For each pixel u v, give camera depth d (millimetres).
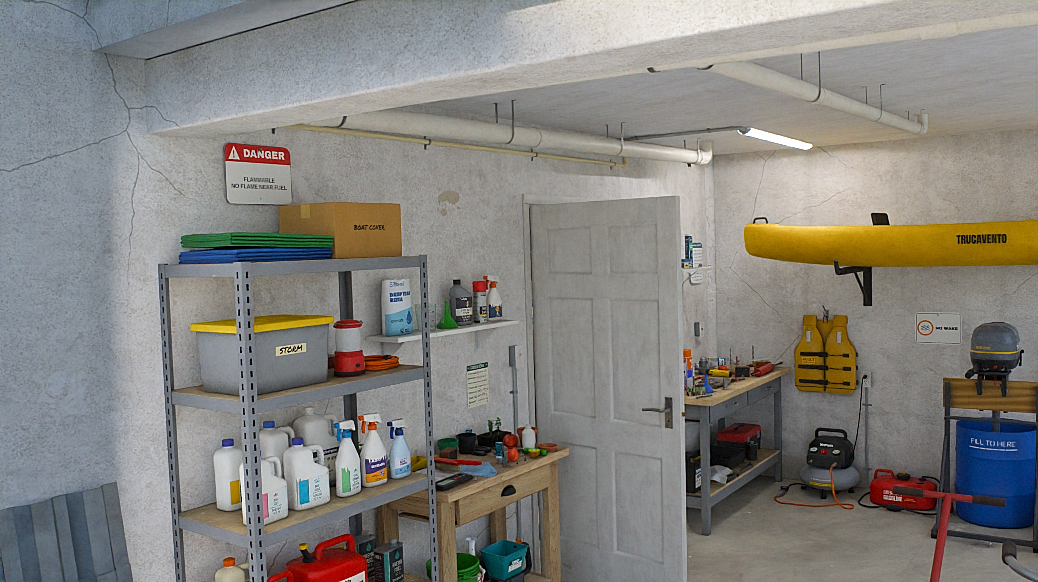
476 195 4273
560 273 4532
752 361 6516
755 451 6079
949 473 5287
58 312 2585
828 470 5937
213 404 2723
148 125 2818
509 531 4500
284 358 2825
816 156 6245
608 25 1816
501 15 1973
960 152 5688
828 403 6289
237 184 3104
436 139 4025
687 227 6312
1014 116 4830
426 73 2111
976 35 2814
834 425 6271
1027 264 5041
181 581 2886
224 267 2651
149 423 2834
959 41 2901
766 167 6465
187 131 2799
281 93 2424
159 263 2866
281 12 2334
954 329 5755
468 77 2070
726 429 6328
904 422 5986
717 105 4214
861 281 6109
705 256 6581
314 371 2936
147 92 2813
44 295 2550
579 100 3958
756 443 6111
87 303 2661
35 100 2524
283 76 2416
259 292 3203
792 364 6430
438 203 4038
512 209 4521
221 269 2661
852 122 4961
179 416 2926
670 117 4586
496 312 4211
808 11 1575
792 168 6351
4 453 2451
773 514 5651
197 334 2827
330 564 3056
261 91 2474
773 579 4563
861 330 6126
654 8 1753
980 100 4219
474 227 4260
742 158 6569
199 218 2992
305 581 2995
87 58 2655
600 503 4424
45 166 2551
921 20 1622
